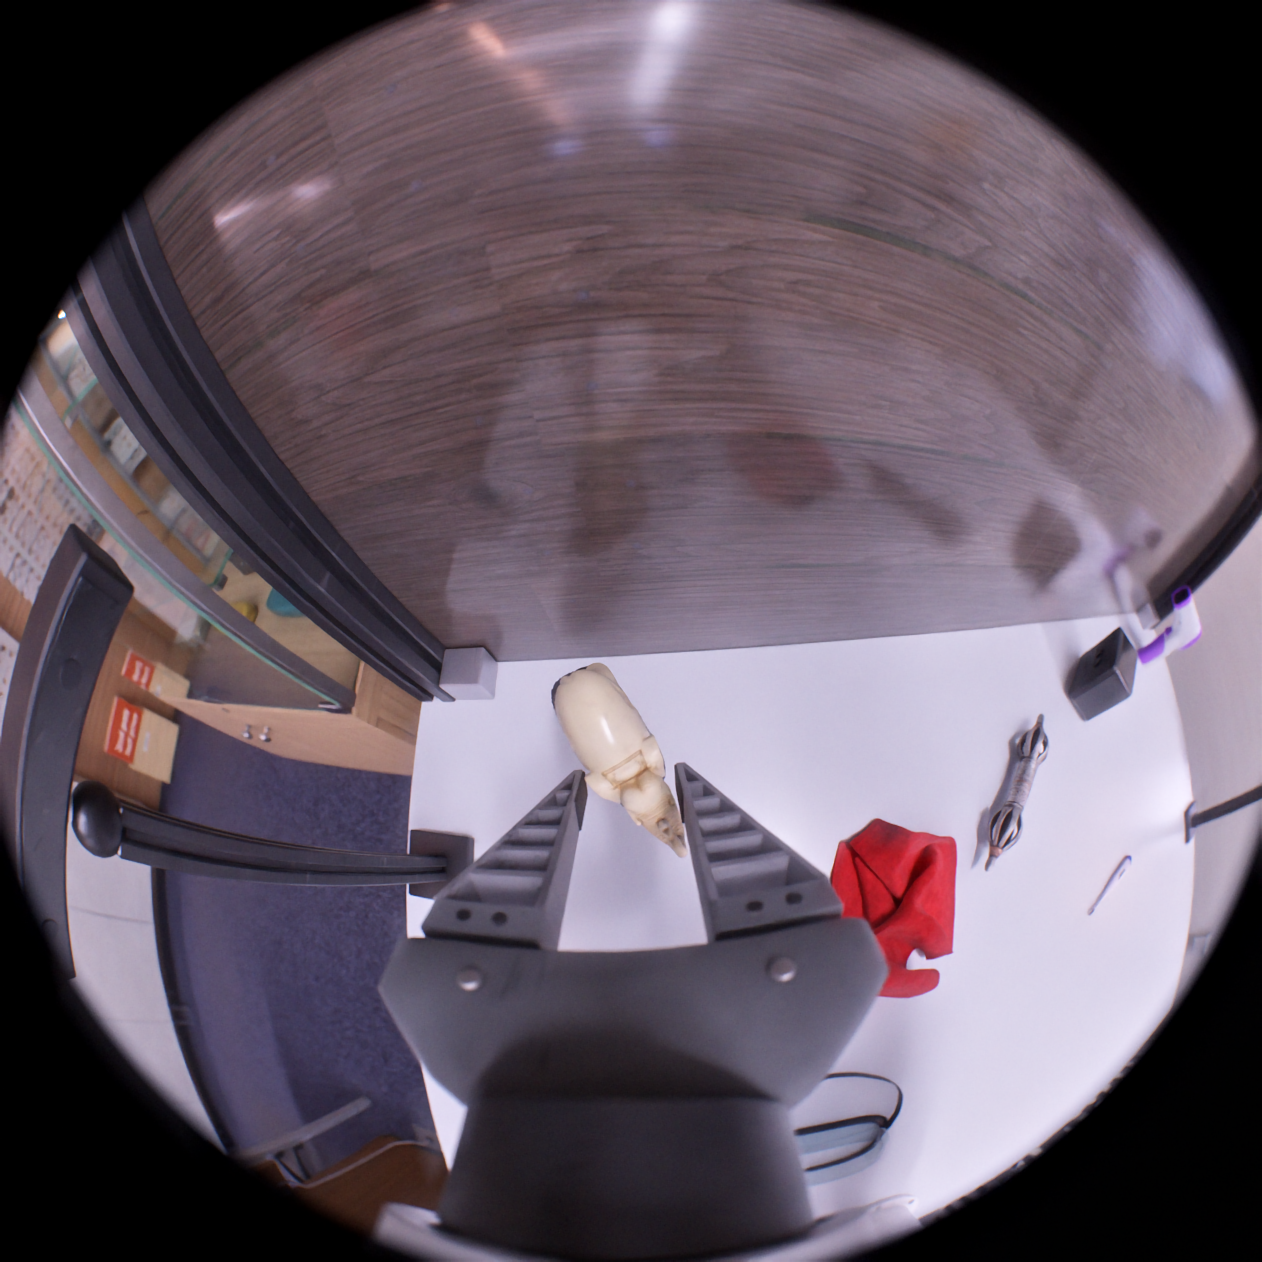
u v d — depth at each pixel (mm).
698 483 192
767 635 337
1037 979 142
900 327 106
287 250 59
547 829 137
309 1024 589
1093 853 187
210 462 99
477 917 88
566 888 122
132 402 51
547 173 64
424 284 94
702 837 125
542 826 139
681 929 250
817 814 281
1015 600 286
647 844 285
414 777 321
